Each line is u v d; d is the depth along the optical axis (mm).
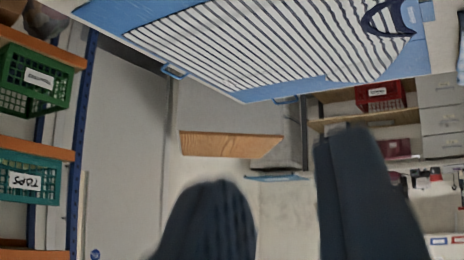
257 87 1084
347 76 971
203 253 55
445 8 631
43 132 1840
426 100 2643
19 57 1315
